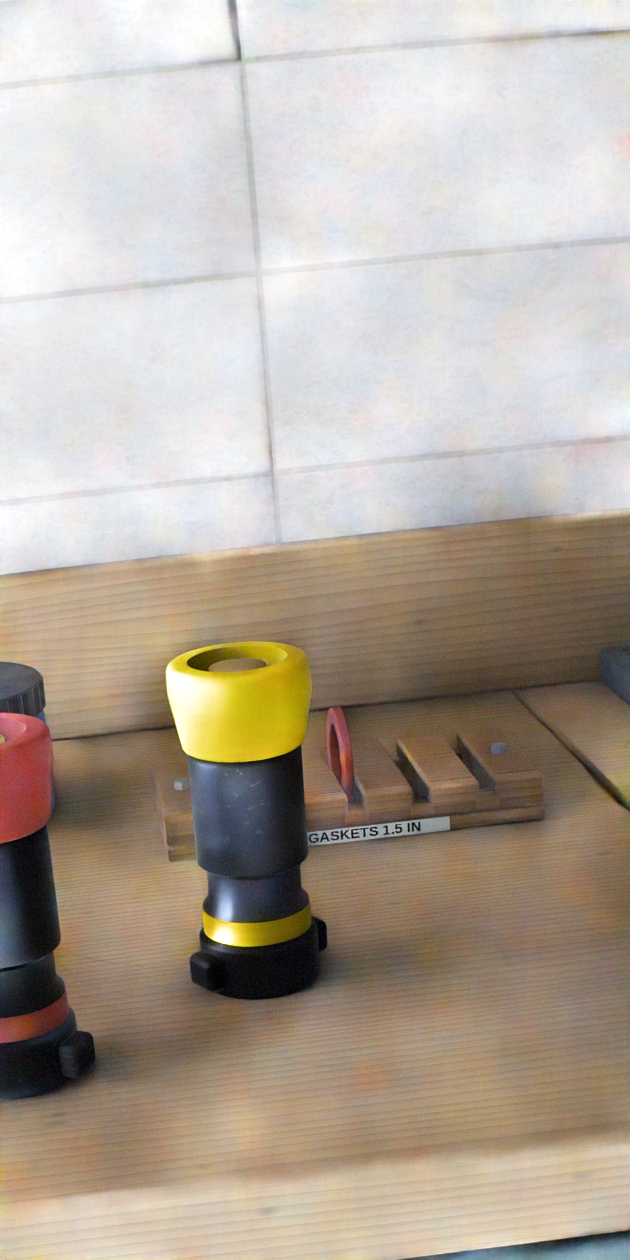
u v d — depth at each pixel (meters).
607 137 0.965
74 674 1.061
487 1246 0.623
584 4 0.935
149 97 0.948
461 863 0.840
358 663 1.066
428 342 1.009
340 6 0.932
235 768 0.691
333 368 1.013
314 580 1.044
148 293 0.991
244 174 0.967
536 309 1.003
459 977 0.730
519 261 0.991
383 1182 0.610
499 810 0.875
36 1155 0.638
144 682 1.065
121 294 0.991
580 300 1.002
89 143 0.957
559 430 1.032
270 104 0.952
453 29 0.939
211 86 0.947
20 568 1.053
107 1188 0.613
